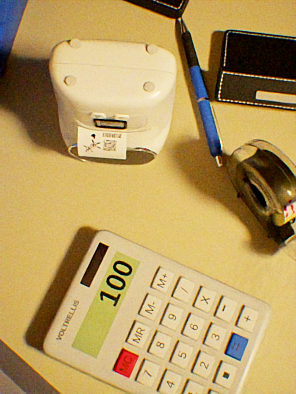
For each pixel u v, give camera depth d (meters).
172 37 0.496
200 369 0.403
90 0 0.504
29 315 0.426
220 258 0.442
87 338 0.405
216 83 0.474
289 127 0.475
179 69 0.487
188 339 0.410
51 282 0.434
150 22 0.499
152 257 0.423
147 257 0.423
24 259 0.438
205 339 0.409
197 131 0.471
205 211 0.452
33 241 0.442
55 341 0.403
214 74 0.487
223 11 0.504
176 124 0.473
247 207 0.454
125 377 0.400
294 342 0.426
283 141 0.471
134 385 0.399
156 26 0.498
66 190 0.454
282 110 0.479
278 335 0.427
